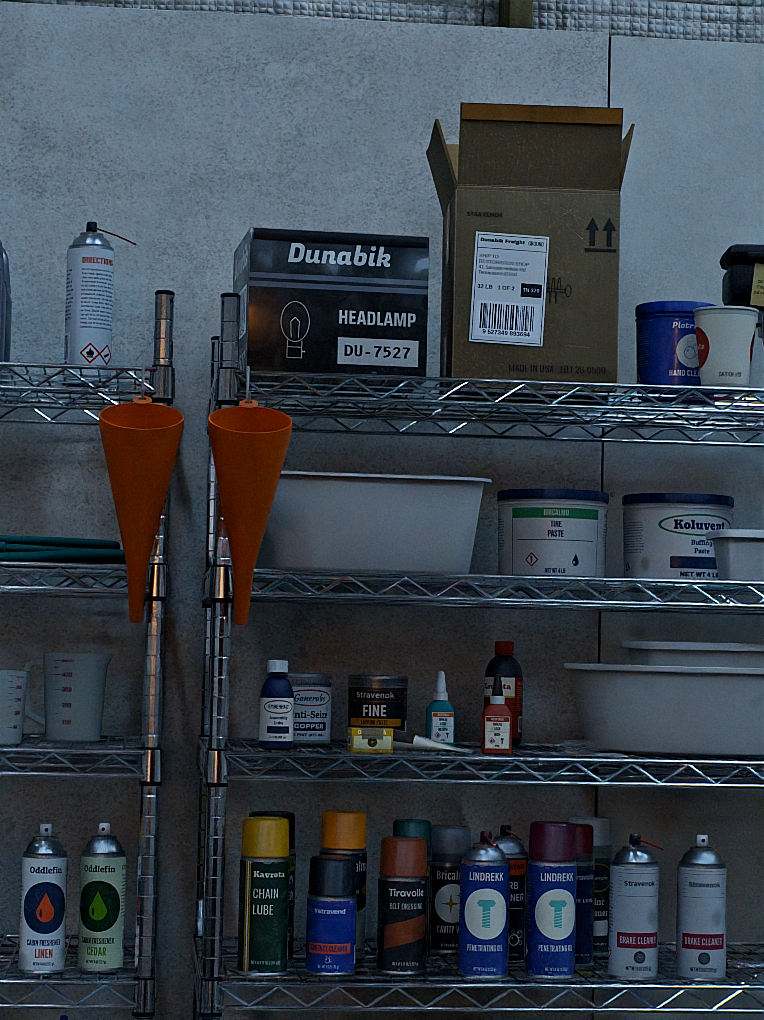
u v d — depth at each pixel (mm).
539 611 3455
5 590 3117
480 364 3084
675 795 3459
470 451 3459
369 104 3474
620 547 3473
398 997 3399
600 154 3099
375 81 3477
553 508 3215
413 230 3470
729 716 3053
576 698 3218
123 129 3434
